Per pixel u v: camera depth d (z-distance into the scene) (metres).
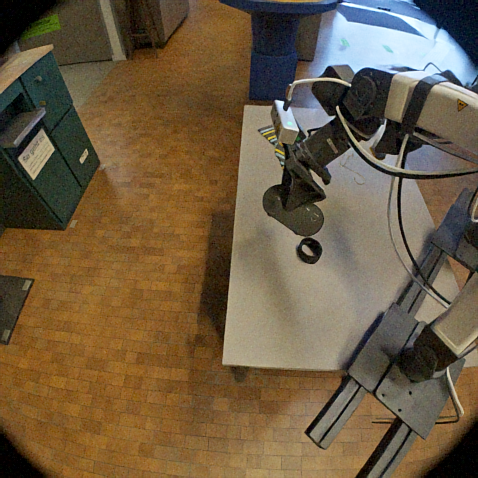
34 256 1.535
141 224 1.668
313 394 1.138
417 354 0.396
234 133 2.200
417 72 0.281
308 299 0.606
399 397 0.438
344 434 1.042
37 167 1.323
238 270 0.647
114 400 1.118
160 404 1.116
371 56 3.296
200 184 1.864
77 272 1.477
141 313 1.348
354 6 5.210
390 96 0.292
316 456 0.999
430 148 2.139
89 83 2.820
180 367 1.205
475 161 0.245
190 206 1.751
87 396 1.122
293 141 0.374
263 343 0.552
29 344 1.242
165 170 1.947
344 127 0.364
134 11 2.873
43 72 1.255
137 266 1.500
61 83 1.421
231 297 0.608
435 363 0.365
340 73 0.368
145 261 1.519
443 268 0.647
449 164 2.028
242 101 2.497
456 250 0.612
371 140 0.945
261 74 2.296
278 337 0.558
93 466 0.962
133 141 2.152
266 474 0.967
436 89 0.246
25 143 1.220
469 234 0.620
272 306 0.597
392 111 0.298
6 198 1.386
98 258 1.529
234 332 0.565
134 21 2.983
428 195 1.819
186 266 1.500
